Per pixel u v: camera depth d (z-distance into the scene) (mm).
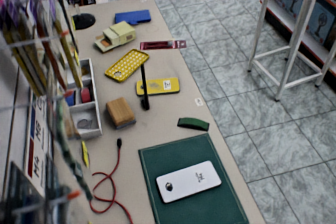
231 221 630
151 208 663
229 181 694
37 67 568
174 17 2840
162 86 920
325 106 1979
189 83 936
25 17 548
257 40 2031
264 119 1929
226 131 1877
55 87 383
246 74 2235
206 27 2696
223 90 2130
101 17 1238
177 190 676
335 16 2012
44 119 760
